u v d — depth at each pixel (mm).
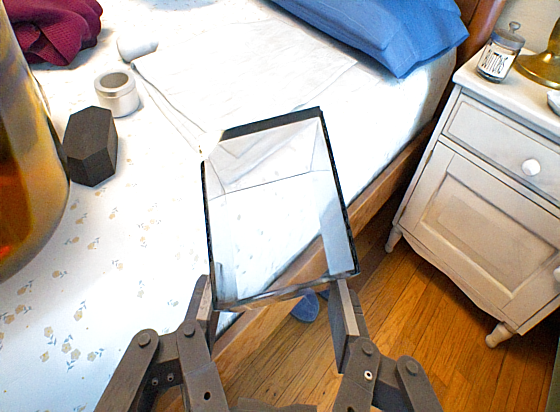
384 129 694
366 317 979
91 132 424
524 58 777
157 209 405
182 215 403
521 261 778
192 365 114
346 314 143
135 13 834
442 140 826
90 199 404
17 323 298
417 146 973
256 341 643
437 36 775
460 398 850
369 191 812
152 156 470
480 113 726
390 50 675
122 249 360
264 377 841
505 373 904
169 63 648
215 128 522
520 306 818
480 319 1010
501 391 871
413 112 837
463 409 833
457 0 942
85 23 623
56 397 302
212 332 144
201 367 109
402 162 911
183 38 760
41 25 594
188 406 106
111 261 348
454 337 962
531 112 643
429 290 1063
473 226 844
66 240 362
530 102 664
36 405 292
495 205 780
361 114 619
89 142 410
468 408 835
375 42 675
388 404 123
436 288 1071
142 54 641
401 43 694
